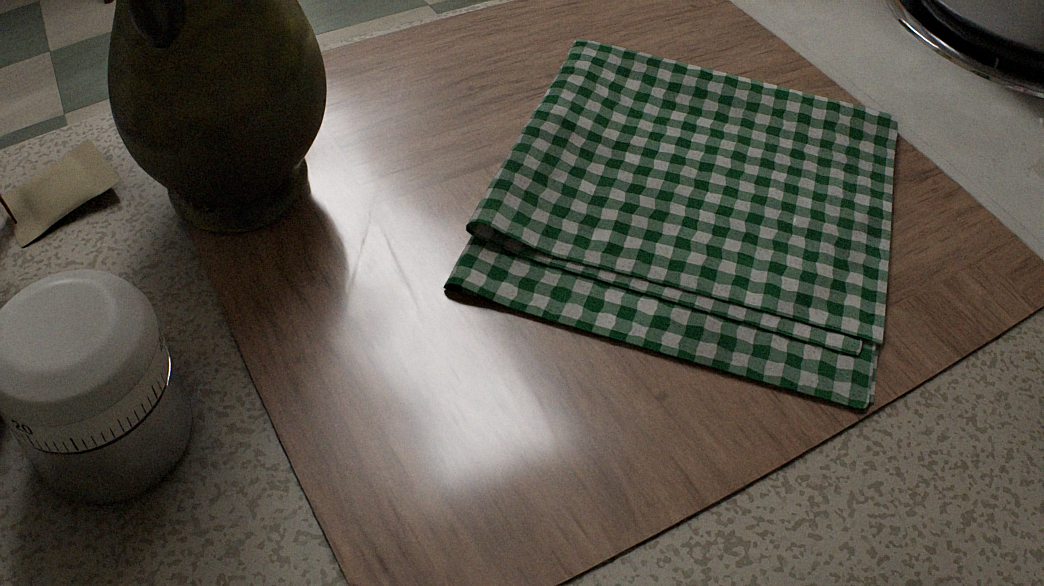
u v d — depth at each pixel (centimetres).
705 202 40.6
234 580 28.2
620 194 40.6
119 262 37.3
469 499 30.6
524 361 34.7
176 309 35.7
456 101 45.5
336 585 28.3
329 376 33.8
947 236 40.6
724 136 43.9
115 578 27.8
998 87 52.2
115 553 28.4
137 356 27.1
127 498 29.5
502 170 39.9
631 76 46.2
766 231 39.5
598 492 31.0
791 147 43.6
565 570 29.0
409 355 34.6
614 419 33.1
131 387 26.9
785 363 34.9
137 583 27.8
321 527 29.6
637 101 45.3
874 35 55.0
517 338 35.4
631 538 29.9
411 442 32.0
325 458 31.4
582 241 38.5
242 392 33.2
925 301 37.8
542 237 38.4
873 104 49.2
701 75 46.5
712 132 44.1
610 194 40.6
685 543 30.0
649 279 37.2
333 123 43.9
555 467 31.6
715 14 52.6
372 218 39.5
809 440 32.8
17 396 25.5
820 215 40.4
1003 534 30.3
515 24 50.6
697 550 29.8
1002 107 50.7
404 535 29.6
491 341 35.3
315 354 34.4
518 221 38.4
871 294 37.3
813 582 29.1
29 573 27.5
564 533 29.9
